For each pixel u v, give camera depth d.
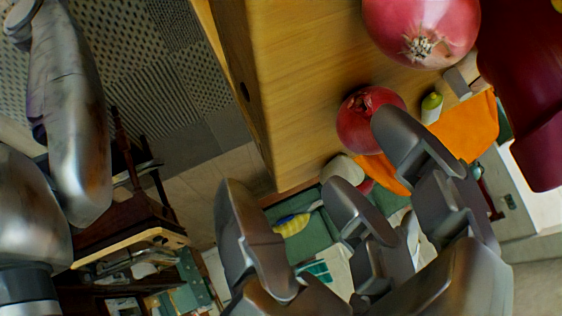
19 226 0.215
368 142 0.235
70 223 0.346
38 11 0.425
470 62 0.322
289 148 0.308
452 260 0.115
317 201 2.934
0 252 0.190
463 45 0.129
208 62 1.402
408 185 0.173
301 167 0.383
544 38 0.145
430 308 0.107
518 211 4.180
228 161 2.505
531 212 3.946
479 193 0.150
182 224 3.484
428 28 0.122
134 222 1.174
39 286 0.222
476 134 0.953
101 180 0.374
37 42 0.404
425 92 0.343
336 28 0.172
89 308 1.422
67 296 1.286
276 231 2.983
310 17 0.155
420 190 0.158
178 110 1.617
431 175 0.153
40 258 0.234
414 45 0.121
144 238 1.138
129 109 1.423
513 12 0.160
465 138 0.962
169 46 1.207
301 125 0.272
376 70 0.241
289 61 0.182
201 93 1.582
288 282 0.113
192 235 4.138
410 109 0.375
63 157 0.334
